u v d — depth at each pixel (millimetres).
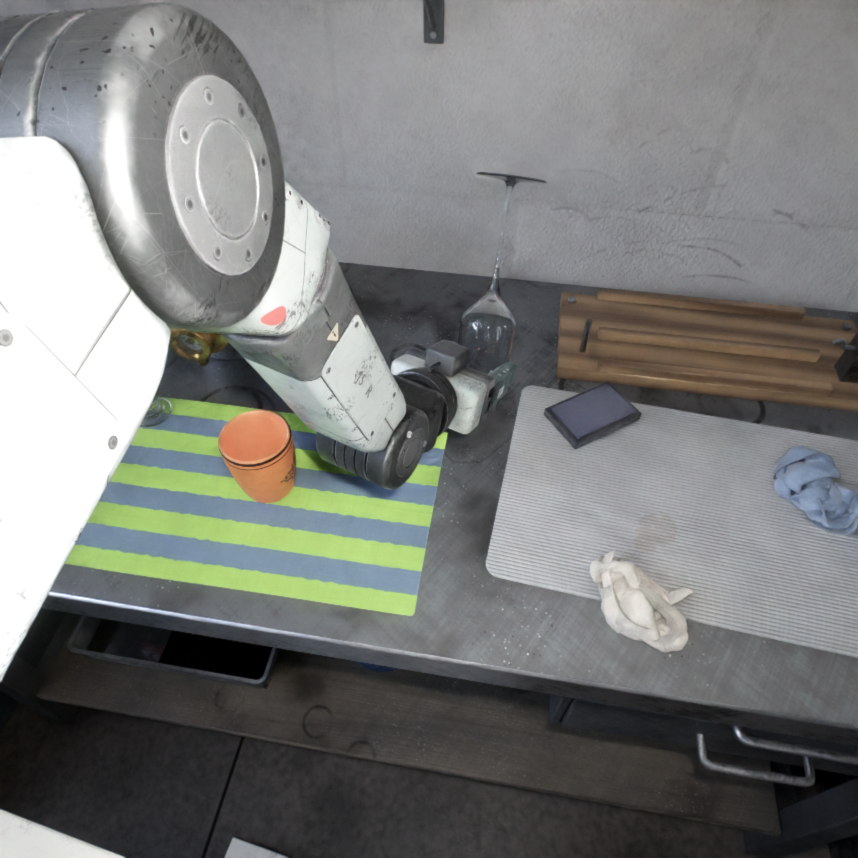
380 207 925
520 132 809
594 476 712
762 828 1086
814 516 661
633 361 811
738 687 564
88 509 172
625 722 753
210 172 195
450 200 898
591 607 614
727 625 598
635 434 752
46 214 153
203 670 1249
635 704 584
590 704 726
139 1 766
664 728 746
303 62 788
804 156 774
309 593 624
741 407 785
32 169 155
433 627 602
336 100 817
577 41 721
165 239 181
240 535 667
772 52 697
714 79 727
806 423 768
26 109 166
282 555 652
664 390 805
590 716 757
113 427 178
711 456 730
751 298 937
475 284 951
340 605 616
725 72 719
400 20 734
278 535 667
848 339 837
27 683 1213
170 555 652
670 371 779
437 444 746
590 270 947
